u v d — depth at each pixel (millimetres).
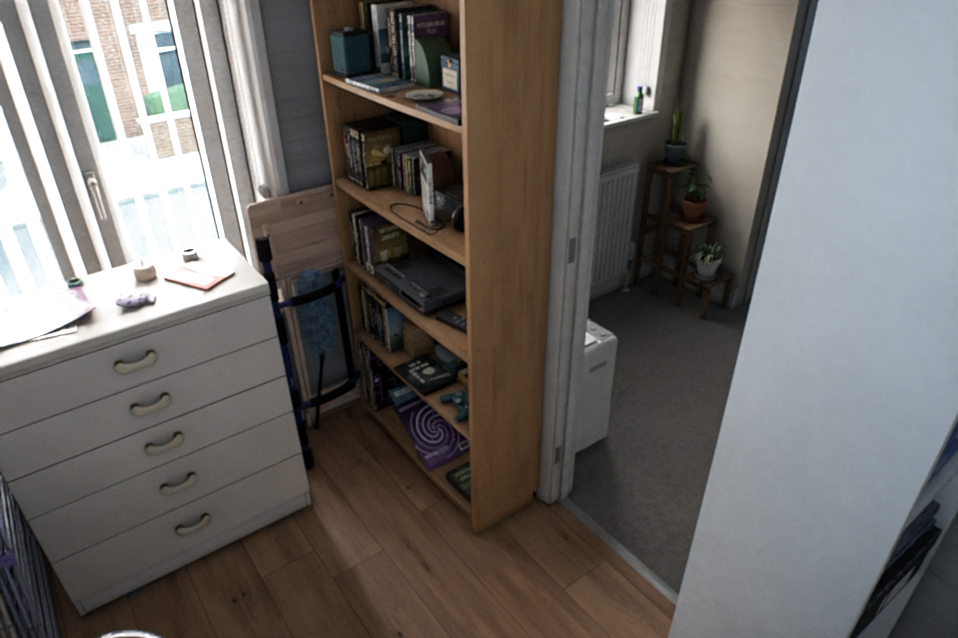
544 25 1530
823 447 902
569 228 1805
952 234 686
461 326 2002
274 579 2114
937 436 767
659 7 3019
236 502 2139
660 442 2635
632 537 2240
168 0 1927
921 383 764
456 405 2151
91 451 1768
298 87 2167
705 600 1213
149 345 1743
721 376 2994
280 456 2169
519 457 2216
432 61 1845
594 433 2560
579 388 2165
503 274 1800
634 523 2291
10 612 1624
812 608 1008
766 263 884
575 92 1616
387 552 2202
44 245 2042
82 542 1864
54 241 2157
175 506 2004
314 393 2690
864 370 818
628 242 3448
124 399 1763
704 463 2531
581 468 2520
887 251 748
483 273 1753
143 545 1993
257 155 2309
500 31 1466
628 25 3194
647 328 3339
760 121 3015
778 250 863
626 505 2361
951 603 1241
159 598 2054
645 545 2211
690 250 3594
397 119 2153
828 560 955
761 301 910
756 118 3027
